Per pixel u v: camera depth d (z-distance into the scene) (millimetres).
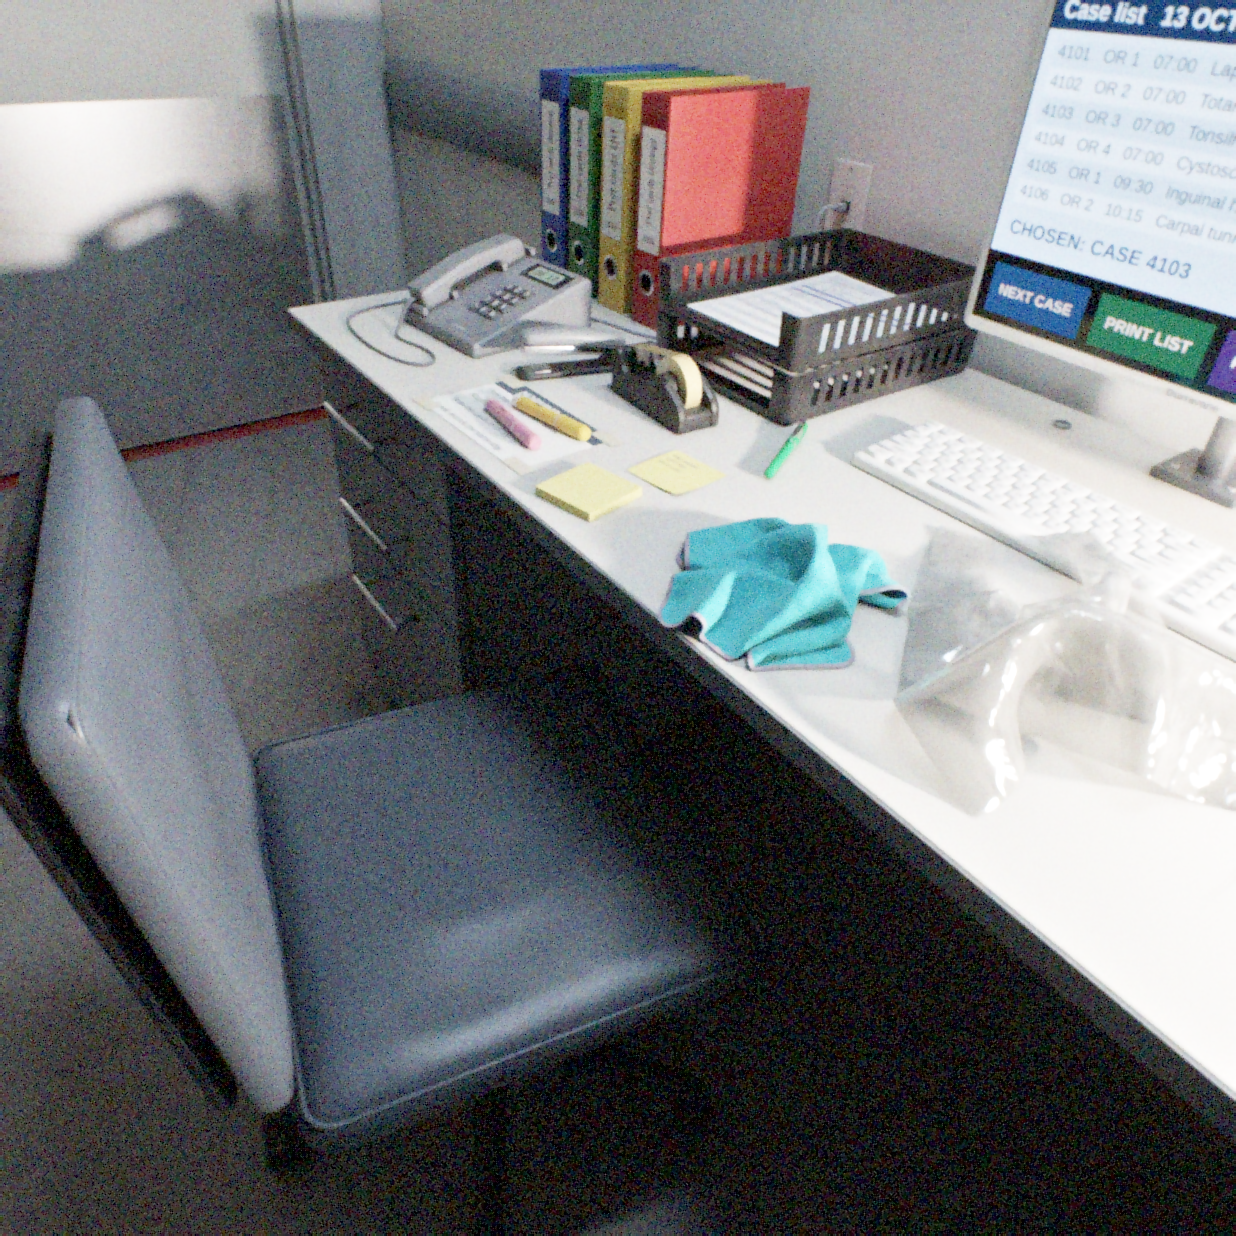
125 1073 1181
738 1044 1239
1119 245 852
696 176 1212
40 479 671
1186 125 778
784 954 1353
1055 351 937
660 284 1152
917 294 1071
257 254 2497
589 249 1370
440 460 1110
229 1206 1063
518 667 1363
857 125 1289
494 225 2200
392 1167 1102
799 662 704
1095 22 810
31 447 704
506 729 1039
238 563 2132
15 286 2215
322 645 1898
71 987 1273
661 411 1041
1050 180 884
